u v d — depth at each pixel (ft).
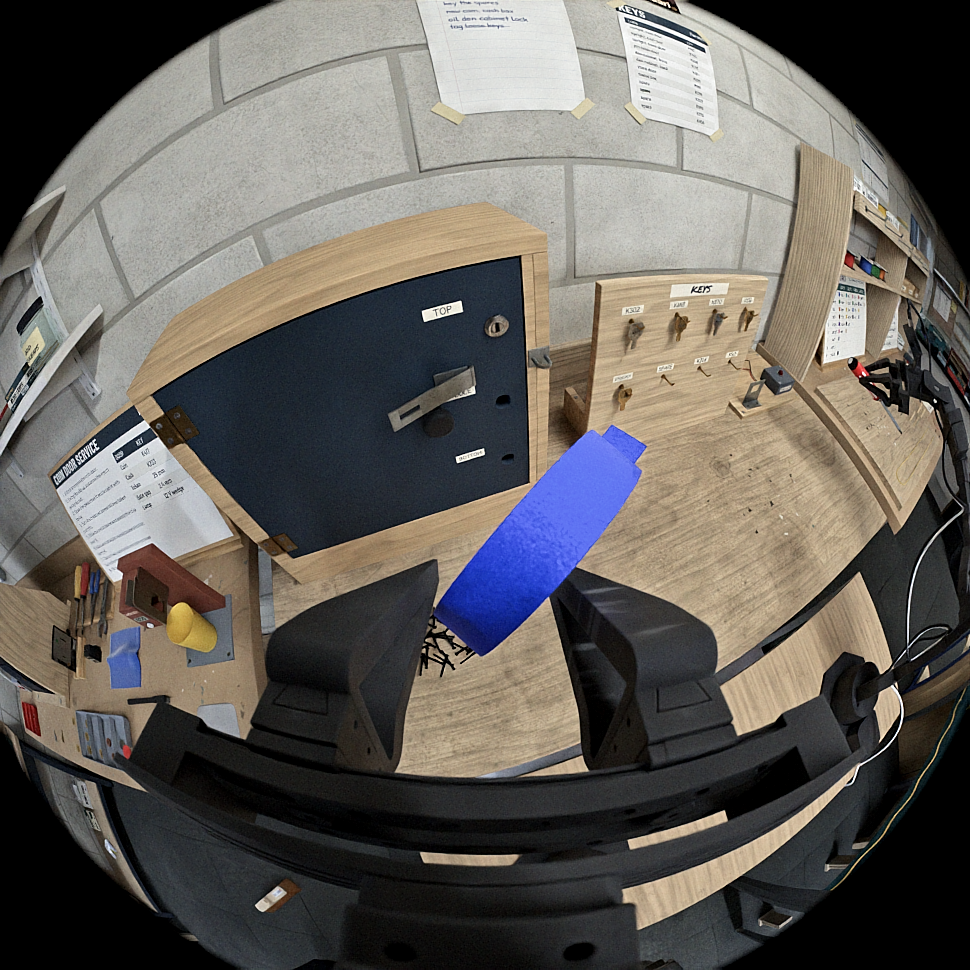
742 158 1.249
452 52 0.725
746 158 1.242
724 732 0.171
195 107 0.493
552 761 3.174
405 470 1.464
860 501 1.697
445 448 1.440
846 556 1.527
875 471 1.795
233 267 1.282
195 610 1.734
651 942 1.470
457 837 0.188
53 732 1.004
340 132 0.971
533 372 1.279
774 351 2.555
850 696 1.262
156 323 1.273
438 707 1.481
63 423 1.264
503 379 1.266
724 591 1.598
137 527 1.765
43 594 1.477
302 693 0.215
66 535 1.821
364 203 1.298
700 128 1.105
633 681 0.216
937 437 1.758
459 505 1.746
